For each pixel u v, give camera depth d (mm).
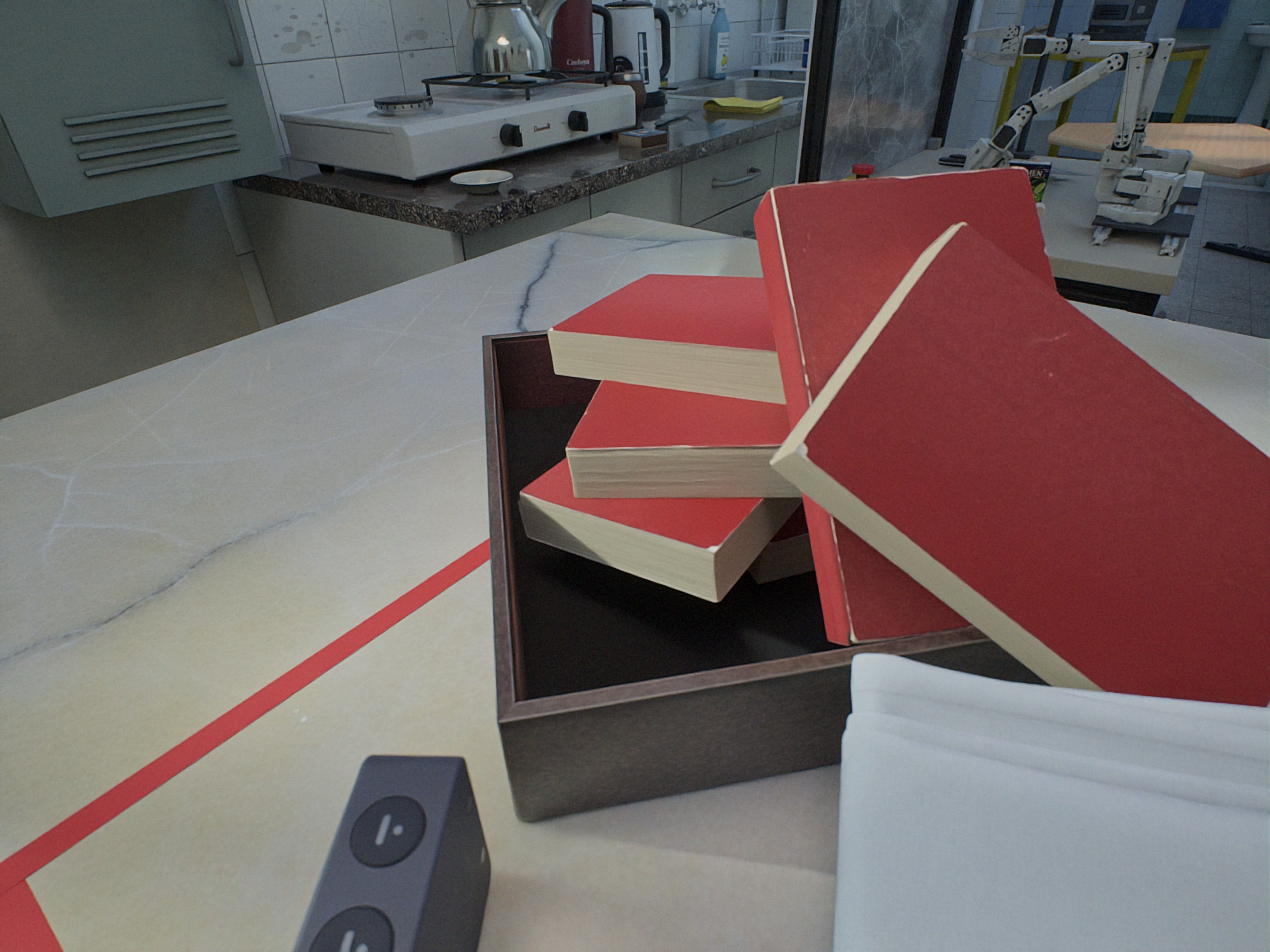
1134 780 195
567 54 1497
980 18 2487
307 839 259
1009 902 185
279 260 1276
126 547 401
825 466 229
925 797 201
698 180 1446
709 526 298
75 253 1101
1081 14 4590
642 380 370
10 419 529
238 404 541
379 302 715
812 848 252
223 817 266
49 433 510
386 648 334
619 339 365
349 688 315
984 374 242
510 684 240
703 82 2189
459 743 291
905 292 251
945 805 198
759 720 253
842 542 257
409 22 1434
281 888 244
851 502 235
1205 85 6359
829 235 276
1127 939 175
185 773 282
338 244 1143
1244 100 6255
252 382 571
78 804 271
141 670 326
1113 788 189
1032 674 269
